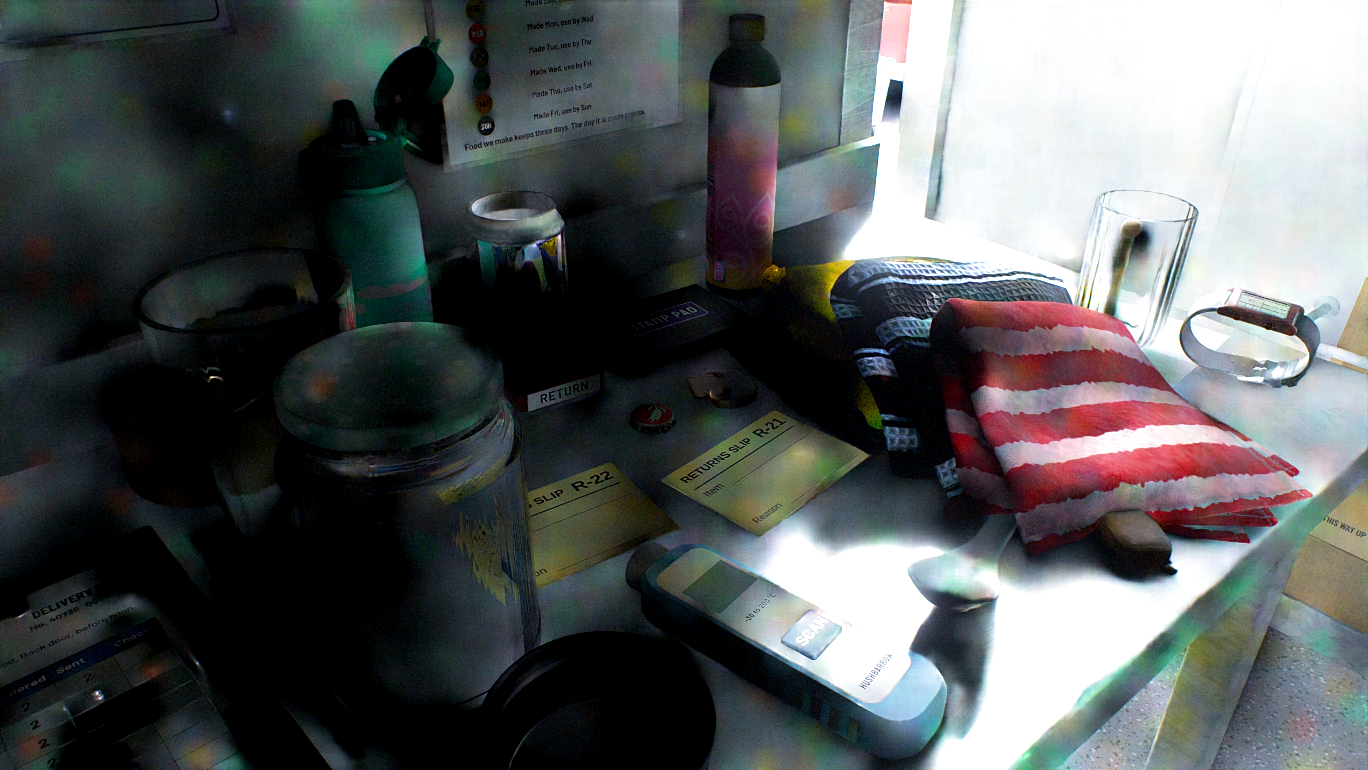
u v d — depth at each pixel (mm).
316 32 615
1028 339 586
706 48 816
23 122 537
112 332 608
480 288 638
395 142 552
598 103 766
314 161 532
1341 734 1527
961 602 442
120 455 549
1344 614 1682
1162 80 1749
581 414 632
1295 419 631
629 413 633
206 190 611
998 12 1955
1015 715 423
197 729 409
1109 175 1882
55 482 566
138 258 601
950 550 517
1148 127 1795
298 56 614
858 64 939
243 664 442
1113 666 447
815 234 904
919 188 2191
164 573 494
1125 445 547
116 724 411
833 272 693
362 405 349
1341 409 642
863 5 912
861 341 593
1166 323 746
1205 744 814
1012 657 452
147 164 584
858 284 599
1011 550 517
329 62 628
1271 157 1650
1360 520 1642
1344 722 1547
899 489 564
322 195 550
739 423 624
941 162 2176
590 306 770
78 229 574
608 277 802
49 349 589
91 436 592
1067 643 460
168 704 420
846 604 482
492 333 651
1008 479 518
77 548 515
